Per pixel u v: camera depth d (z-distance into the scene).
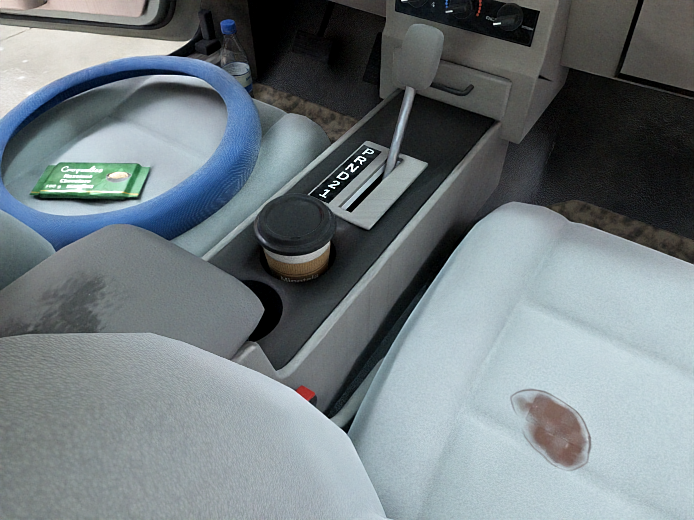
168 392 0.179
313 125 0.866
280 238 0.564
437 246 0.791
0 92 1.903
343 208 0.693
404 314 0.779
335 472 0.293
